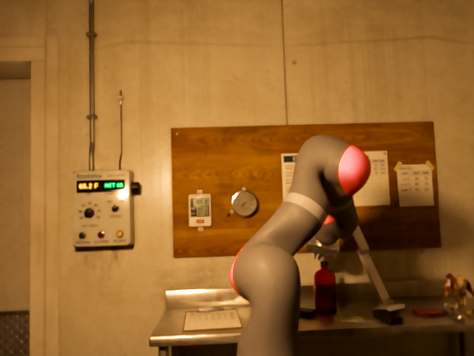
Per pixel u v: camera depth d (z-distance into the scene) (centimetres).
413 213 205.8
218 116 206.6
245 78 208.6
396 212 205.5
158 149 204.1
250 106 207.7
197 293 197.9
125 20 208.2
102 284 198.1
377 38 213.2
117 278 198.6
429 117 211.2
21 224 225.1
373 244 203.8
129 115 204.7
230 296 198.4
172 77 207.1
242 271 114.8
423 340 202.6
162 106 205.8
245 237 201.4
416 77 212.5
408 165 207.4
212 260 201.1
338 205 145.6
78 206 192.0
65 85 204.5
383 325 158.0
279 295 109.1
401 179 206.7
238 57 209.3
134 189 195.4
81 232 190.3
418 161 207.9
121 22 208.1
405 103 211.2
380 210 205.2
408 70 212.6
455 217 207.9
